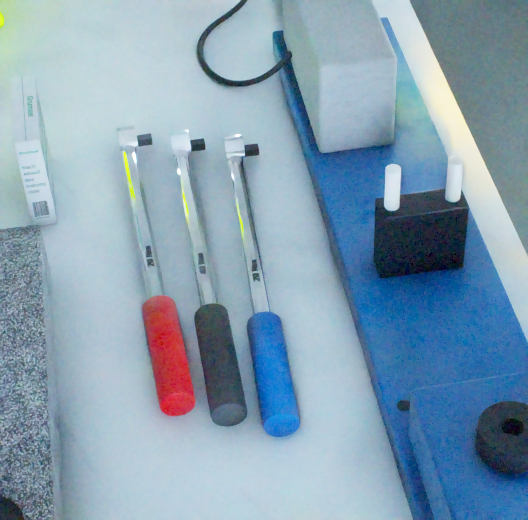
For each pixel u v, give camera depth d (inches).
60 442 41.91
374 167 49.80
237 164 50.45
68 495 40.33
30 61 58.15
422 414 37.69
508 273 46.86
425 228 43.79
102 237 49.19
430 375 41.86
